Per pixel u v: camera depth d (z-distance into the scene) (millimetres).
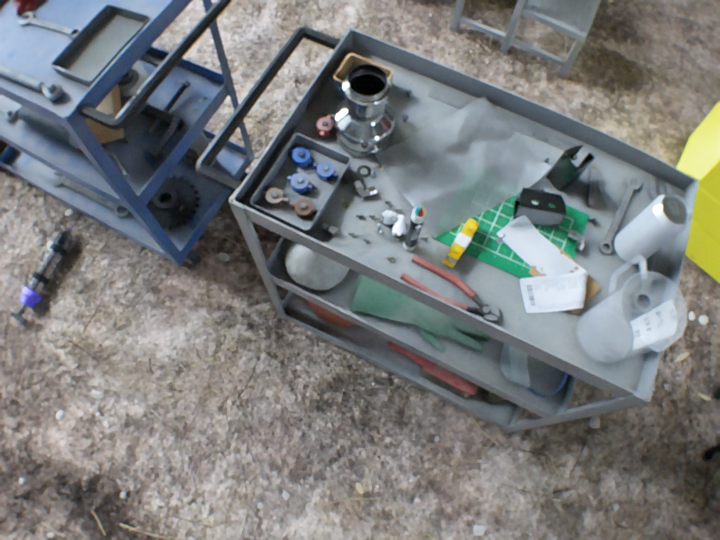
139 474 1463
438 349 1154
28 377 1555
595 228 906
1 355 1576
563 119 953
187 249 1588
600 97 2058
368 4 2217
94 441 1493
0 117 1373
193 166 1721
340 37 2136
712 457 1504
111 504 1422
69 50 998
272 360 1607
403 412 1558
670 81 2125
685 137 2003
